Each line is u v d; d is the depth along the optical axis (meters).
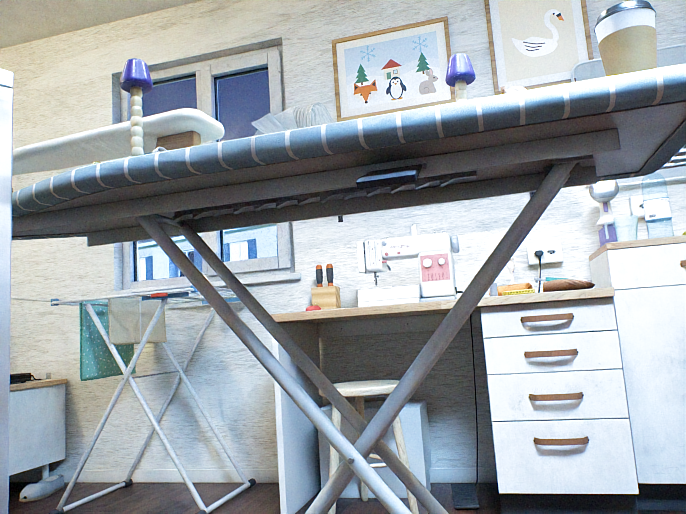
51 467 2.931
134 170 0.736
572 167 0.739
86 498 2.446
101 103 3.109
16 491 2.767
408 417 2.247
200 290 0.822
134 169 0.736
